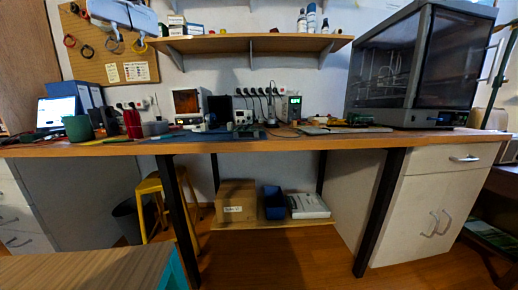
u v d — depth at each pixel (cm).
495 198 63.5
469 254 63.4
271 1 78.1
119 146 35.8
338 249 78.1
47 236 49.3
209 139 40.3
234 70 88.5
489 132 44.8
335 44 74.6
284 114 81.0
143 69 84.3
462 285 51.4
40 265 18.7
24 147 37.1
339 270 67.1
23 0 60.8
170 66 86.3
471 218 68.3
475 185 50.2
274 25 81.8
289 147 37.4
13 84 59.6
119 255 22.5
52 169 53.0
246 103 89.2
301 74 90.3
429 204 51.4
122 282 18.5
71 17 73.0
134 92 89.9
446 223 55.6
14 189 41.9
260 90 86.4
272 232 92.1
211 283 63.5
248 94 87.4
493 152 45.8
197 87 70.4
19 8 59.7
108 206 79.3
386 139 37.6
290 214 89.0
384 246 57.1
